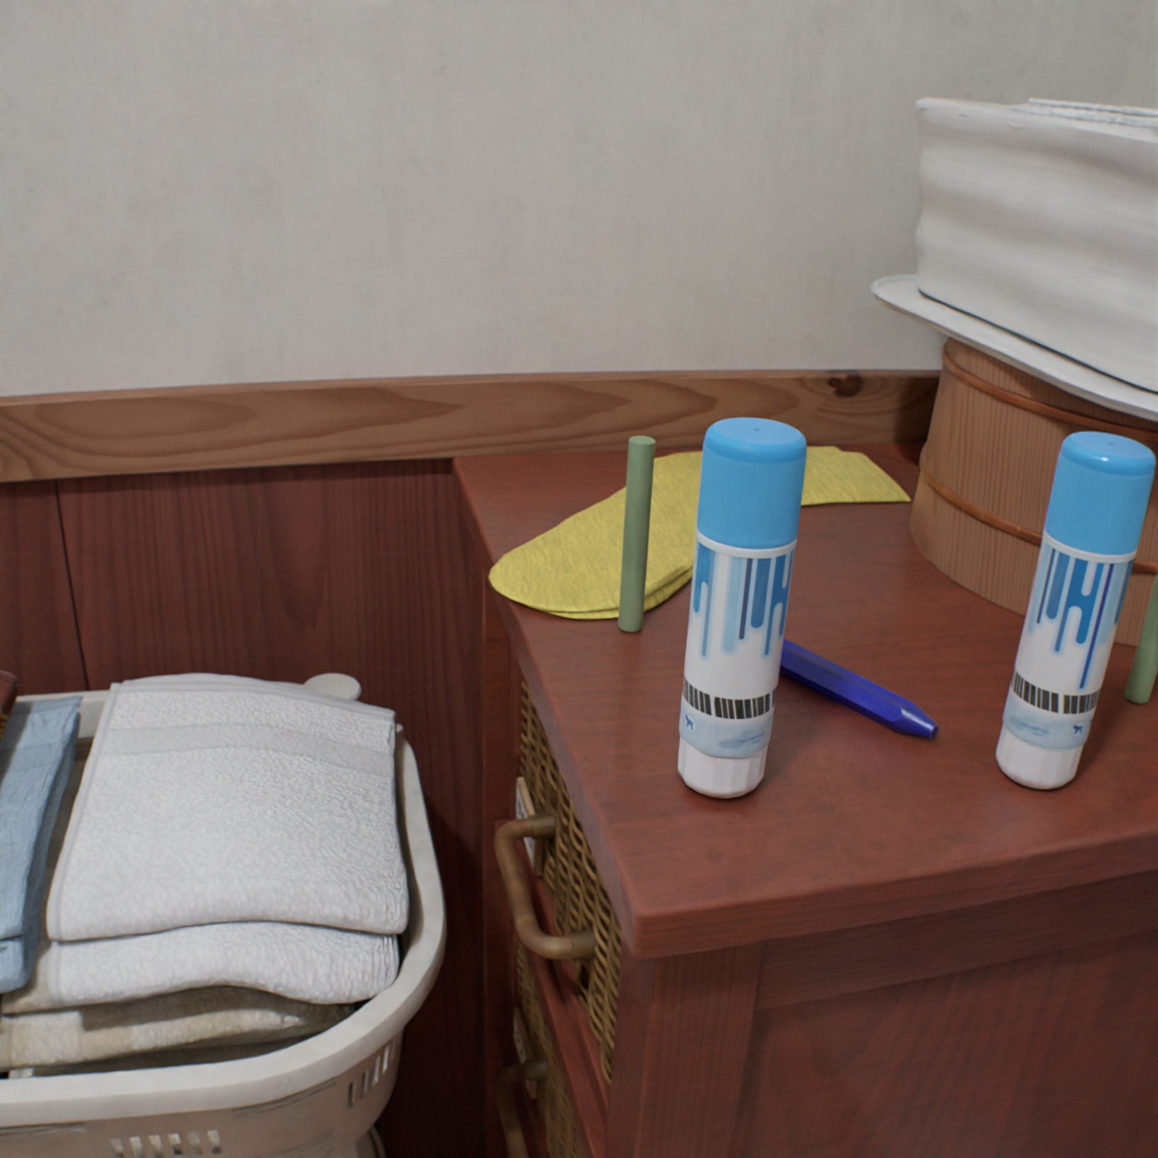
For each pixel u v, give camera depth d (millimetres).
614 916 532
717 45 668
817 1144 464
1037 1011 462
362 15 615
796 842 382
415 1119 992
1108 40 721
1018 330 550
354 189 657
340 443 703
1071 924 432
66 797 613
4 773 572
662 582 553
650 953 356
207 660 755
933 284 621
